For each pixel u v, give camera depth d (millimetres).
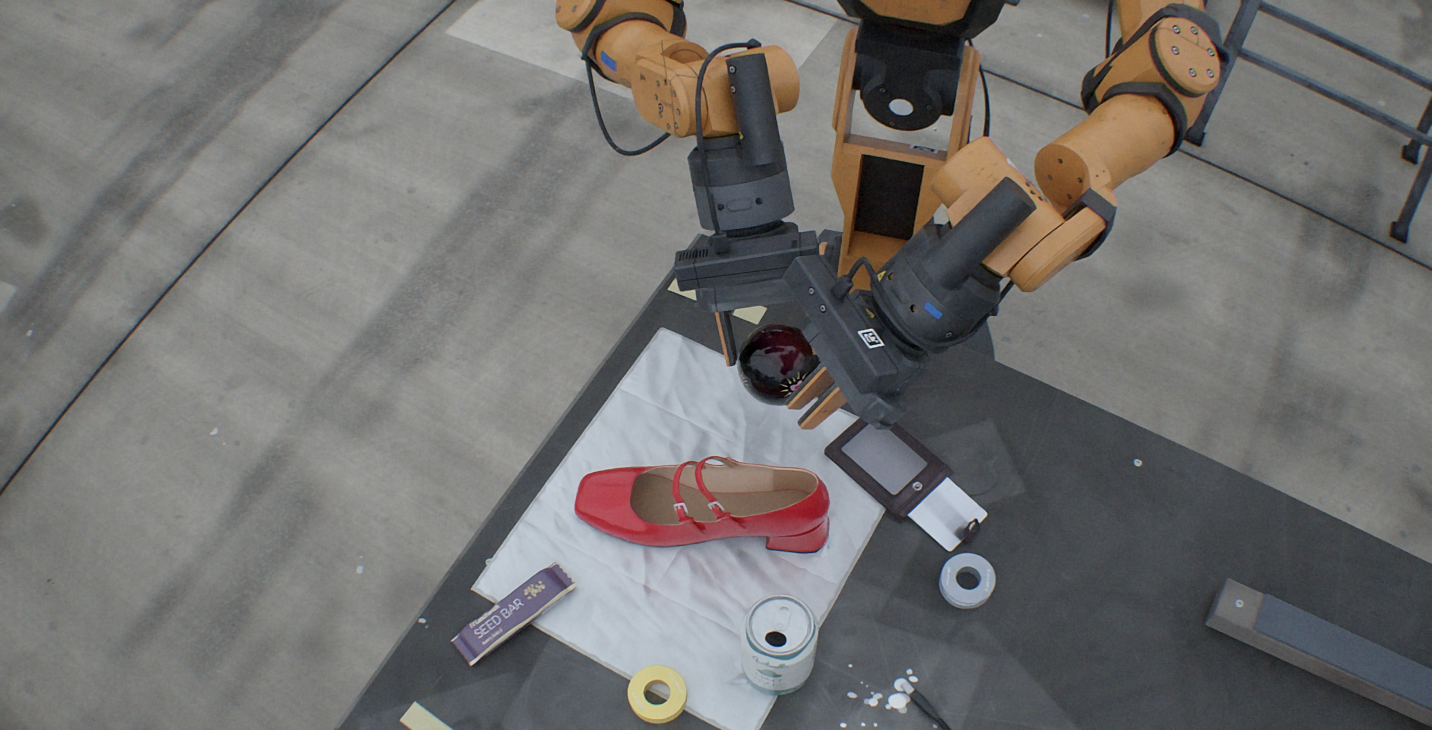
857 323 904
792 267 932
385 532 2146
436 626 1080
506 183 2632
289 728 1923
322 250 2544
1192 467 1147
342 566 2107
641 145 2683
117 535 2145
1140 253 2467
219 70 2931
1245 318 2360
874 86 1423
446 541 2134
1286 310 2369
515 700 1038
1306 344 2316
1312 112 2724
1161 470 1147
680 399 1215
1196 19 993
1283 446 2179
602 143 2692
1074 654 1042
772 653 938
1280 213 2527
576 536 1130
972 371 1224
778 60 1023
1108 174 914
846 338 894
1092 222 886
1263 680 1010
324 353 2384
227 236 2583
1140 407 2246
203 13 3089
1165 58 950
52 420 2308
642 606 1087
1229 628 1028
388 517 2164
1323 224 2507
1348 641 988
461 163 2675
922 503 1133
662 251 2504
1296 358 2297
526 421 2277
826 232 2301
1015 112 2718
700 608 1084
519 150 2690
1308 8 2975
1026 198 851
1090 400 2260
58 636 2015
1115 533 1110
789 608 962
